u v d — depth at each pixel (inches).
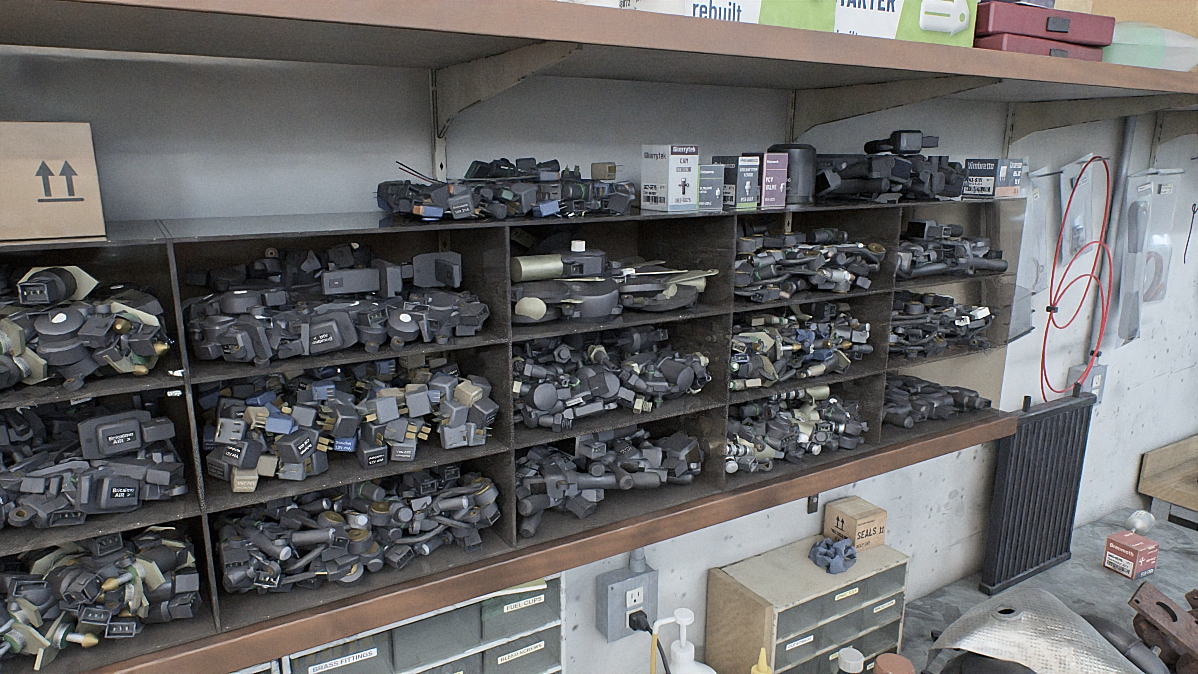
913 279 63.22
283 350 30.65
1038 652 50.49
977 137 63.69
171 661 29.65
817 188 48.84
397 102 39.31
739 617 54.95
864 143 57.10
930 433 53.37
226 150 35.81
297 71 36.66
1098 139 72.98
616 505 42.40
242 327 29.82
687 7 32.98
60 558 29.72
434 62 36.34
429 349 41.58
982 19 44.64
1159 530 85.55
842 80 45.04
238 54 33.47
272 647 31.59
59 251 33.33
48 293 26.75
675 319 49.18
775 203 43.55
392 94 39.10
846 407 50.25
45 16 24.18
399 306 34.34
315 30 26.88
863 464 48.98
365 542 33.67
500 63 32.93
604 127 45.70
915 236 52.68
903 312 54.34
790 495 46.02
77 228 27.24
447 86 38.32
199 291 36.44
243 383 35.69
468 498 36.75
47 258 33.16
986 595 72.92
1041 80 40.16
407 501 36.97
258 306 30.27
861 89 47.47
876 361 59.37
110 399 35.47
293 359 36.77
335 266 36.56
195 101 34.78
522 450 43.74
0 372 25.78
